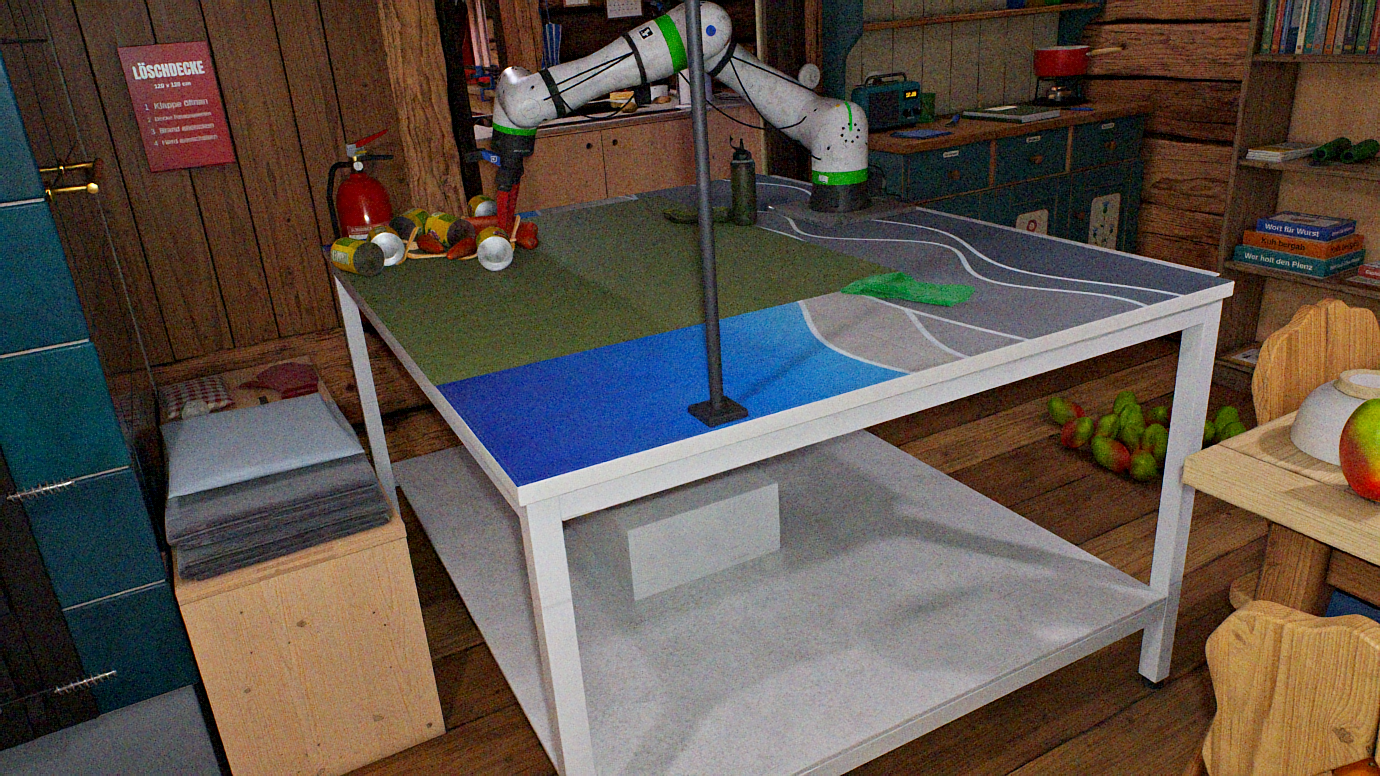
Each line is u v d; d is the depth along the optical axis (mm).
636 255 2117
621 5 6071
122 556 1608
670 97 4927
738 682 1733
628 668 1791
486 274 2056
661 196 2730
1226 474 1256
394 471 2642
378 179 2764
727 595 1987
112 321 1898
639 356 1517
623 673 1779
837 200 2322
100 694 1658
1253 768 910
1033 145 3371
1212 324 1684
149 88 2376
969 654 1760
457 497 2474
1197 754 1646
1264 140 3129
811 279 1847
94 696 1654
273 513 1719
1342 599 1450
